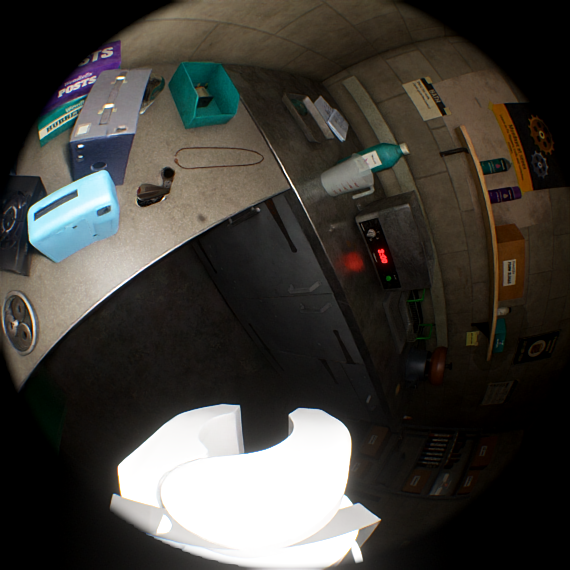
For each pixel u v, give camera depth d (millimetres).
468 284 917
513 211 567
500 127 400
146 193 260
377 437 1983
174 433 60
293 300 826
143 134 267
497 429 1074
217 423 86
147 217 282
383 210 612
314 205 563
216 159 375
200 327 1155
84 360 646
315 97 691
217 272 1068
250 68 460
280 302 883
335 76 728
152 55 208
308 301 778
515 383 830
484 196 523
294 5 187
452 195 768
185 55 279
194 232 338
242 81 434
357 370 841
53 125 98
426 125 658
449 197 784
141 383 851
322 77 727
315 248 585
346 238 651
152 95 236
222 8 144
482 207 643
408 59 470
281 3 172
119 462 556
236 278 985
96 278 219
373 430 2108
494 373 974
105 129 128
